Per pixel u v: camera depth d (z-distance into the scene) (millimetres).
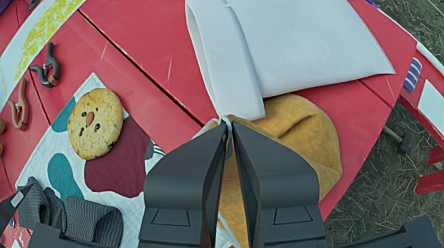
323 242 61
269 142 103
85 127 286
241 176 117
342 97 288
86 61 347
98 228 248
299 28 272
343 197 923
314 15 294
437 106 569
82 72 339
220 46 237
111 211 253
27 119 318
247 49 243
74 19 398
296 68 255
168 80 315
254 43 248
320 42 270
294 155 88
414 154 942
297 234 63
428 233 54
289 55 255
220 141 110
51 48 365
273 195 70
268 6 274
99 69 336
